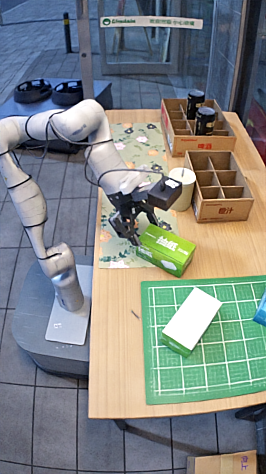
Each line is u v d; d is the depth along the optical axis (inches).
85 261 52.78
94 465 40.67
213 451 41.62
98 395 23.10
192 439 43.46
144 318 27.42
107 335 26.54
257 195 37.63
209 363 24.53
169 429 44.91
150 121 48.88
